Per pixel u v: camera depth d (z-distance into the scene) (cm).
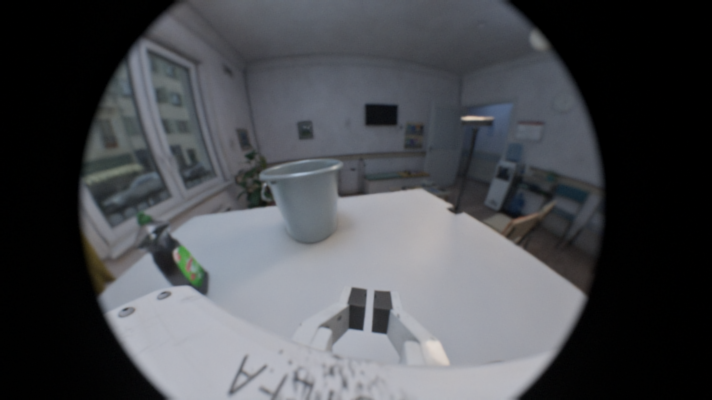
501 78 157.5
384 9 96.3
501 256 33.0
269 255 43.4
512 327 16.6
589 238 76.6
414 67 217.2
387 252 42.2
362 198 82.0
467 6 69.8
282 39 136.1
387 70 218.7
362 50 179.7
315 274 36.4
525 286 22.6
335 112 243.7
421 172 298.6
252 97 205.6
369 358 18.5
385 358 18.2
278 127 238.5
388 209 67.6
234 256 42.7
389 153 295.6
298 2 83.4
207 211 116.3
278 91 210.1
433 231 49.1
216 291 30.0
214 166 139.3
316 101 229.5
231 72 148.5
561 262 85.1
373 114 248.4
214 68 114.4
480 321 19.9
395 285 31.6
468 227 48.5
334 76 213.6
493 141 300.6
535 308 17.5
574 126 81.1
